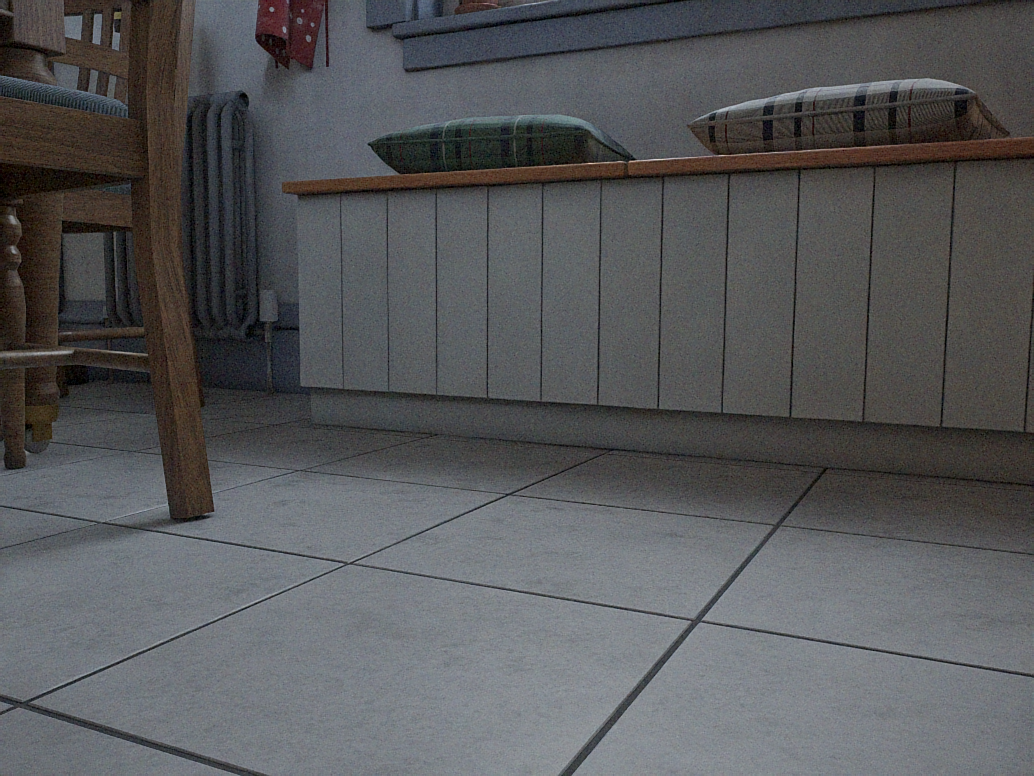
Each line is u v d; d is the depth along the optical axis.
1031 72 1.551
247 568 0.845
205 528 0.987
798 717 0.555
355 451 1.466
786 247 1.318
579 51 1.899
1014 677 0.615
